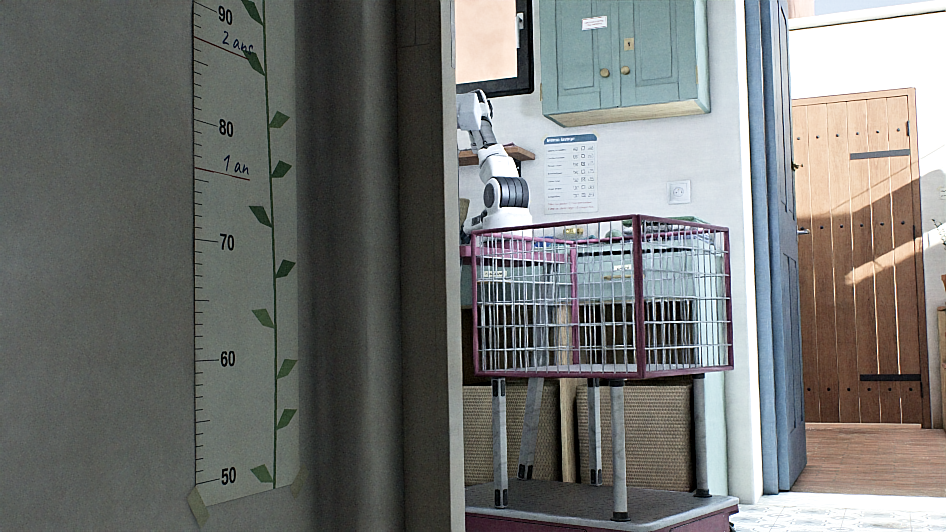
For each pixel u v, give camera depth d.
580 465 3.438
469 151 3.946
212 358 0.879
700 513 2.696
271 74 0.983
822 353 6.458
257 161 0.955
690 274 3.281
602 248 3.189
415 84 1.112
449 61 1.122
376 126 1.072
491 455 3.550
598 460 3.153
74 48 0.746
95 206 0.759
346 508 1.029
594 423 3.155
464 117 3.007
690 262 3.283
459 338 1.148
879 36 6.424
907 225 6.312
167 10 0.845
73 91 0.744
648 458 3.349
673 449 3.320
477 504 2.864
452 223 1.110
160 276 0.823
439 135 1.099
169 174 0.839
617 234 3.406
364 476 1.027
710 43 3.814
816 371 6.466
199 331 0.864
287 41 1.012
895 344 6.304
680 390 3.318
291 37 1.019
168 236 0.834
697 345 2.982
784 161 4.348
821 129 6.526
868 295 6.375
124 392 0.779
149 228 0.813
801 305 6.519
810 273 6.508
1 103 0.682
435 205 1.097
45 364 0.708
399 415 1.092
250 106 0.948
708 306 3.477
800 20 6.573
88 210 0.752
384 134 1.088
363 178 1.047
